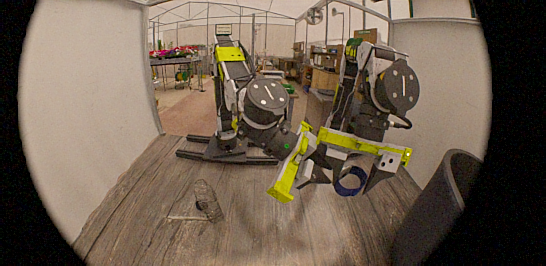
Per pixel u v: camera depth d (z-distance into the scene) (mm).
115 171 324
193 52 3906
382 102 133
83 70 210
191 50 3839
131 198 274
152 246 155
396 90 106
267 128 201
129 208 235
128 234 150
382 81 120
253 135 220
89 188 166
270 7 5229
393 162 130
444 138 173
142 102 552
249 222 297
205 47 5985
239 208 344
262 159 534
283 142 207
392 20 431
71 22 118
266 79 202
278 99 180
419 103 341
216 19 6030
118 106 388
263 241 238
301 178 171
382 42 1381
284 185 155
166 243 181
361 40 1482
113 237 110
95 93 270
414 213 94
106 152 301
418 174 263
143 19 474
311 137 245
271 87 193
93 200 160
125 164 381
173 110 2663
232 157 531
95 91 269
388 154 139
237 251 206
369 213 249
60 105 123
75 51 166
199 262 157
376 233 170
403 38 405
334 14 2191
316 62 3745
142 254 116
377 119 149
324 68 2758
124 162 378
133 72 479
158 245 166
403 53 127
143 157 483
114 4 272
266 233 262
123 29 367
